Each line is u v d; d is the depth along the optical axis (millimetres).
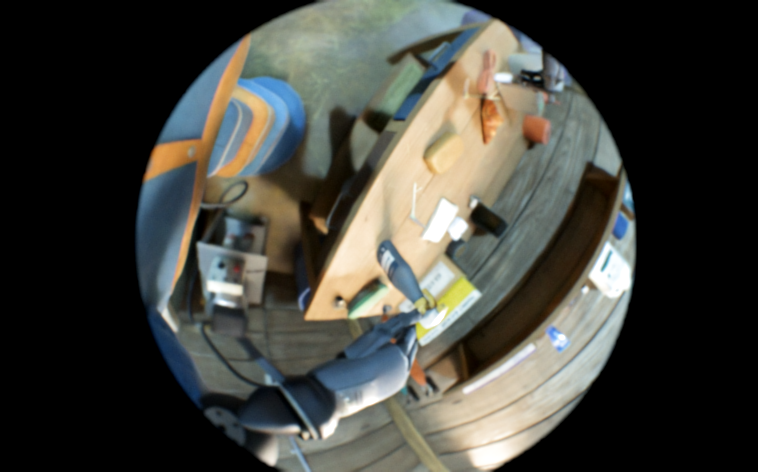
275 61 459
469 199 558
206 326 419
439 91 276
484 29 160
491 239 661
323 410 80
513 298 542
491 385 481
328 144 957
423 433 584
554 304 354
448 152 344
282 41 378
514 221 600
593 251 258
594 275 253
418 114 298
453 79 263
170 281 91
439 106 301
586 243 344
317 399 86
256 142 355
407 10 419
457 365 627
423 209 479
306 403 77
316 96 729
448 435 489
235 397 56
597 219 307
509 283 567
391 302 745
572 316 337
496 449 277
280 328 935
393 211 432
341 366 120
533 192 553
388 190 386
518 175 594
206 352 464
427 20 508
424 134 334
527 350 365
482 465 248
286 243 1229
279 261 1287
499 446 279
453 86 276
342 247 424
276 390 83
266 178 885
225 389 392
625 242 187
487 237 676
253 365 621
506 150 495
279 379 88
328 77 677
